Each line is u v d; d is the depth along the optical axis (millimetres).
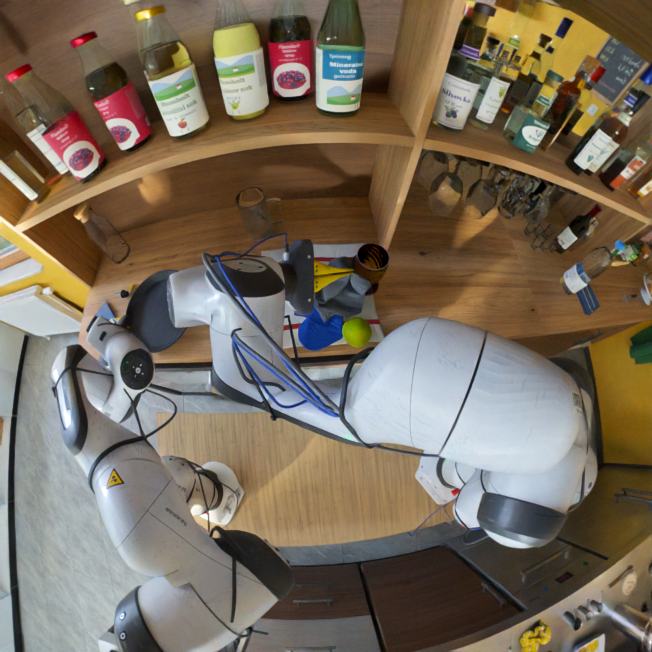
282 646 456
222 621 134
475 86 289
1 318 976
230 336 279
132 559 129
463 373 160
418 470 746
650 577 341
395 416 186
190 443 759
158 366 688
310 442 780
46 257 764
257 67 292
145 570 132
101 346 410
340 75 307
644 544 397
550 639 309
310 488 732
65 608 759
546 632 327
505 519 162
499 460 147
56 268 863
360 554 1194
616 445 1144
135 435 264
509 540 154
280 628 550
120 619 100
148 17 151
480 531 1151
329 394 289
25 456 1163
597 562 452
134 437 255
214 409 1463
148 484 194
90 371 311
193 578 157
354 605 697
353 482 741
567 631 326
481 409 149
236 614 145
